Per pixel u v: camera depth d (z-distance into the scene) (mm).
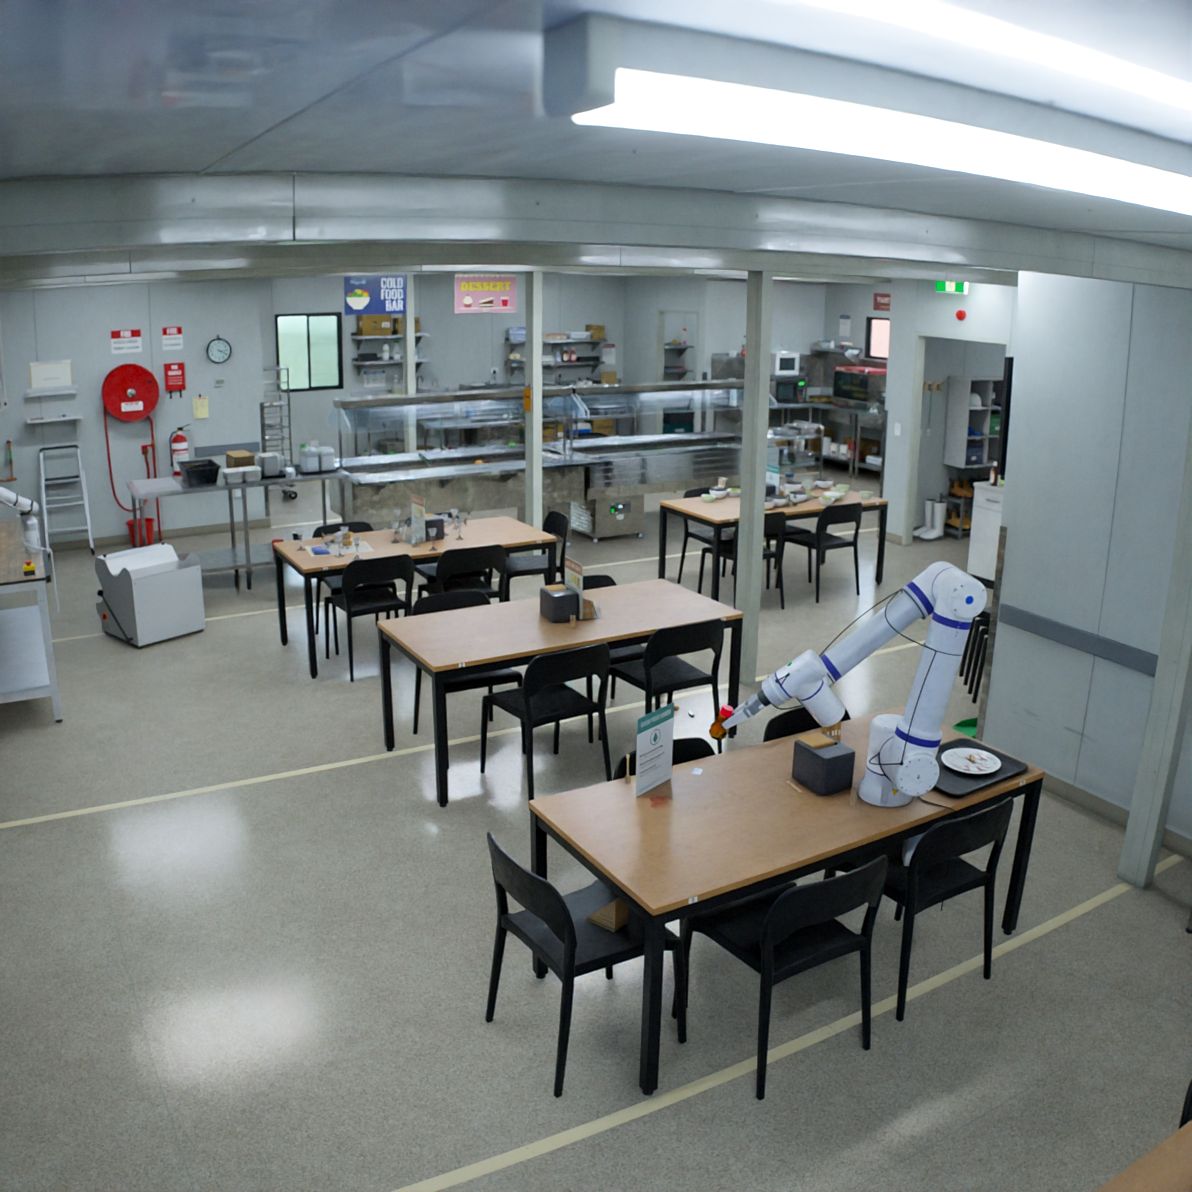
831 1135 3146
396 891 4543
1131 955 3994
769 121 952
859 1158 3042
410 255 5196
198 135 1450
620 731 6247
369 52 967
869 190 2316
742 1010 3782
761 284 6273
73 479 9904
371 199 2130
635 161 1922
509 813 5261
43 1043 3412
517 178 2245
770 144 1628
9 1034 3435
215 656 7360
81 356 9857
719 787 3907
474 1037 3623
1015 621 5491
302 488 13342
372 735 6135
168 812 5143
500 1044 3591
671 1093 3353
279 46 918
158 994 3750
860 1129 3165
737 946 3415
